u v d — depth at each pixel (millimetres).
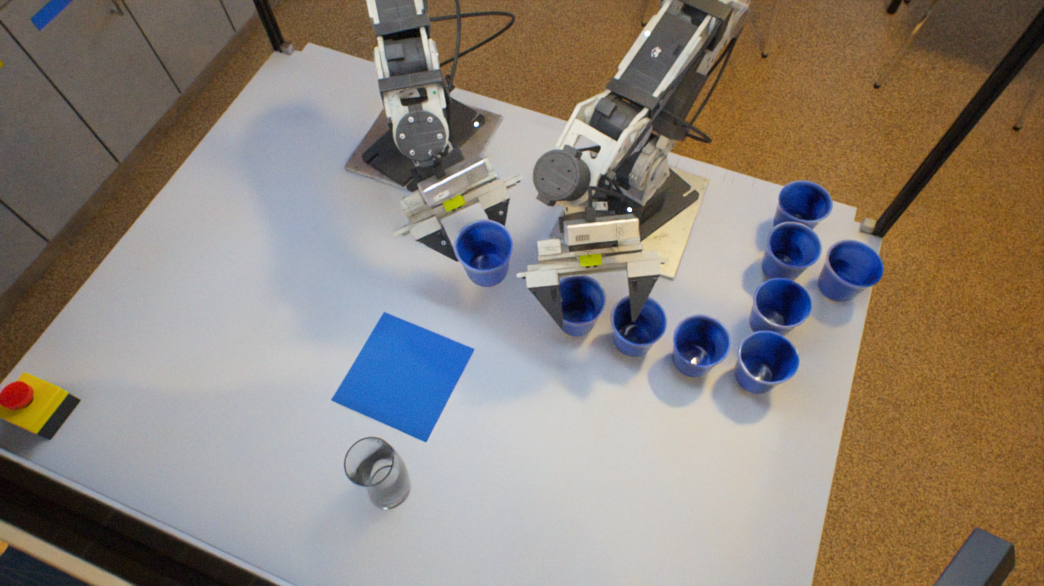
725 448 1016
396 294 1146
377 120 1313
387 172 1241
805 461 1006
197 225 1217
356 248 1190
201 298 1148
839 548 1628
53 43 1753
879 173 2141
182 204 1239
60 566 270
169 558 271
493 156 1281
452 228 1207
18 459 910
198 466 1016
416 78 872
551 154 839
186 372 1086
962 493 1684
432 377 1074
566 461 1011
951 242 2019
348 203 1235
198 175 1270
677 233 1182
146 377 1083
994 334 1880
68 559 271
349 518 977
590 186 837
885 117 2246
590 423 1037
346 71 1389
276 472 1010
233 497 994
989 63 2349
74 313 1139
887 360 1849
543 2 2531
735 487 990
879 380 1823
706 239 1188
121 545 277
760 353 1054
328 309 1135
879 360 1849
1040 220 2050
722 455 1011
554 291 935
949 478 1701
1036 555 1617
